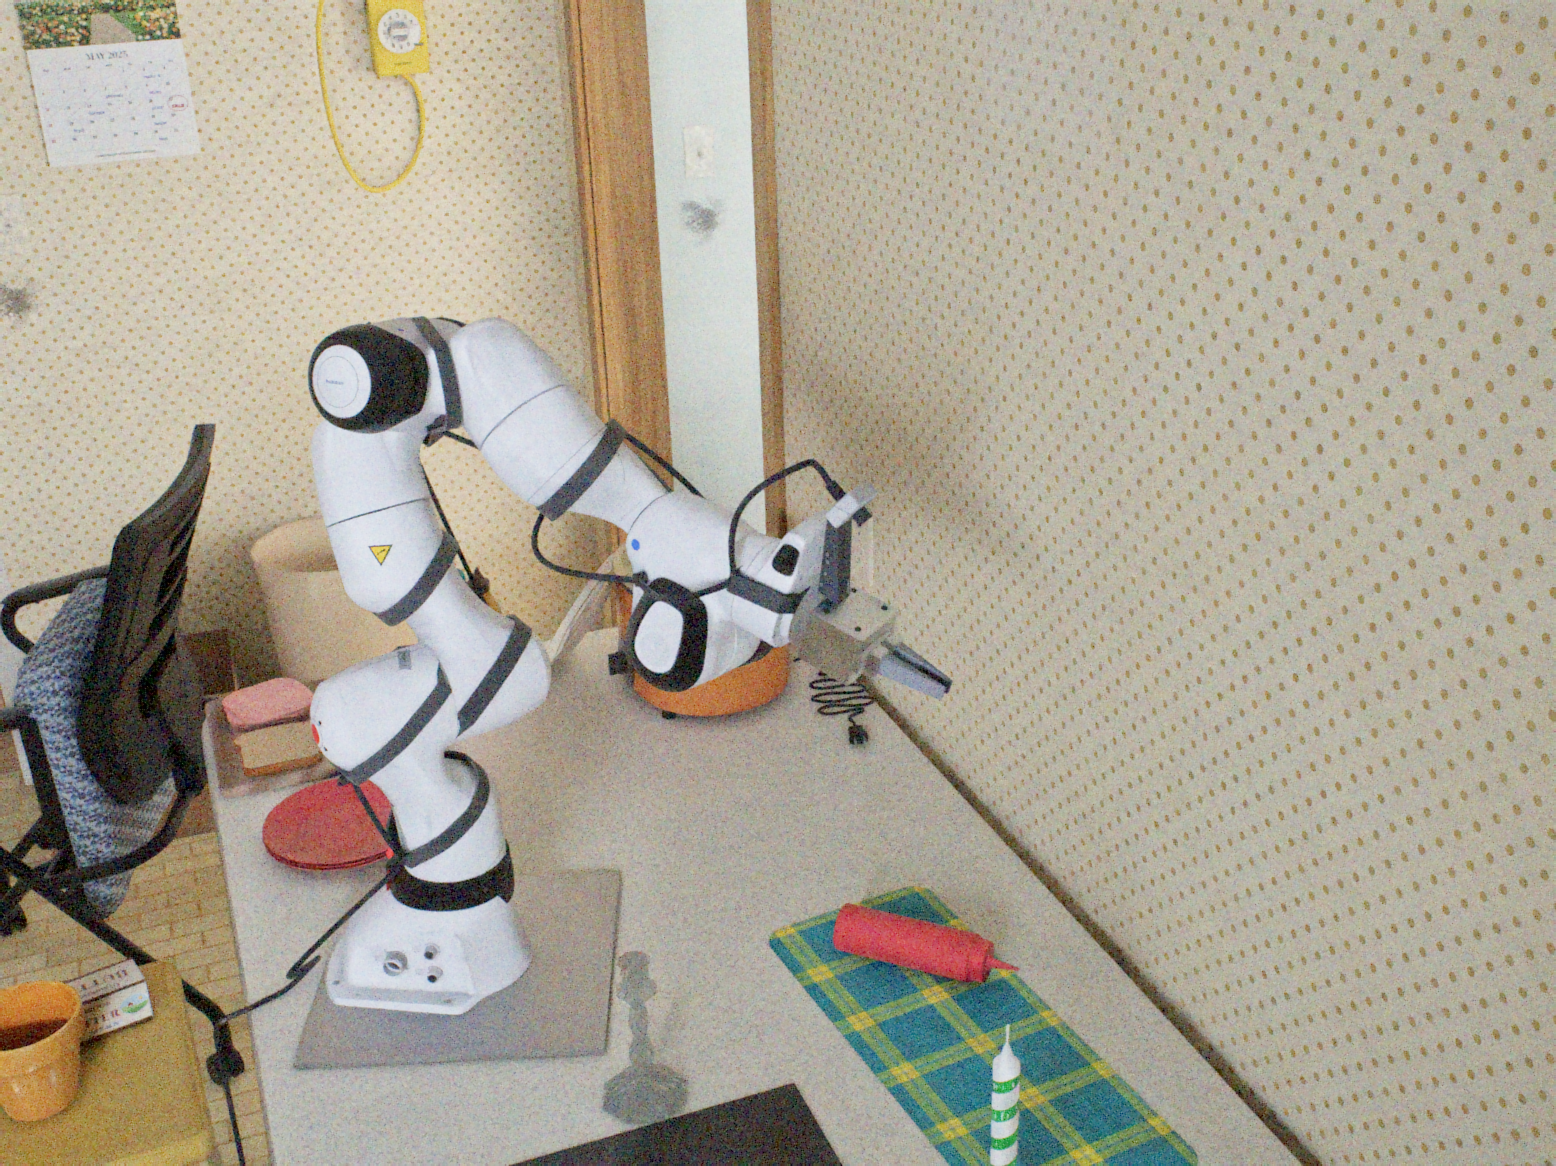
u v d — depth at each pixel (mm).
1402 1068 1501
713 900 2032
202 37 3357
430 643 1770
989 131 1902
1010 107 1849
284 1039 1828
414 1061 1785
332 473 1730
